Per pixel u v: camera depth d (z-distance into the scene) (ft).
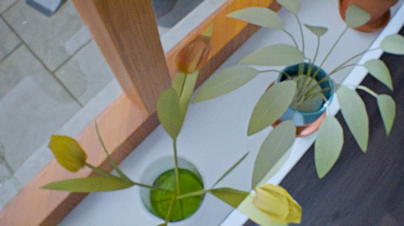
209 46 1.042
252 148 1.912
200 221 1.765
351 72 2.089
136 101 1.715
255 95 2.036
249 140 1.930
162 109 1.066
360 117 1.440
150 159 1.896
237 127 1.961
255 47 2.163
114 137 1.741
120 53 1.178
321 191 4.557
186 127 1.965
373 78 5.210
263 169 1.395
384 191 4.528
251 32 2.145
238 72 1.496
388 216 4.392
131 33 1.147
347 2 2.274
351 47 2.160
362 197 4.507
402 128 4.881
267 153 1.359
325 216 4.425
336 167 4.680
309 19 2.247
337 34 2.200
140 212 1.785
